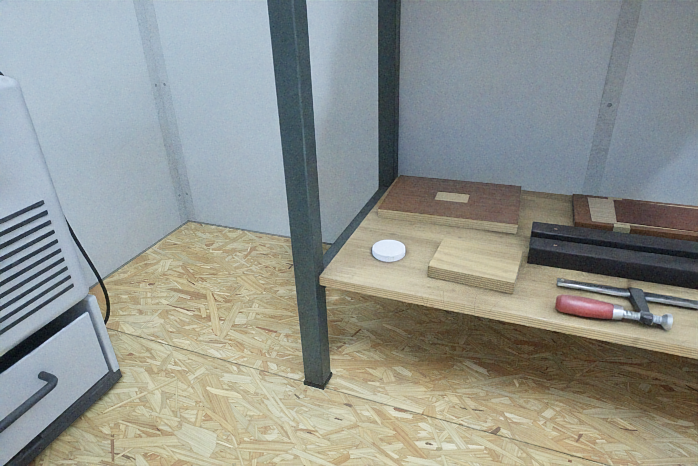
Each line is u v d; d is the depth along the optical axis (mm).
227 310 1028
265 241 1289
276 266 1176
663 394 785
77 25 1002
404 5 941
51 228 679
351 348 909
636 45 833
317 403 796
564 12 850
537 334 924
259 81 1131
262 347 921
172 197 1344
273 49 578
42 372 697
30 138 632
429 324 962
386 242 782
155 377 863
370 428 749
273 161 1217
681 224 790
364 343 920
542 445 710
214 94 1192
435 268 700
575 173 964
